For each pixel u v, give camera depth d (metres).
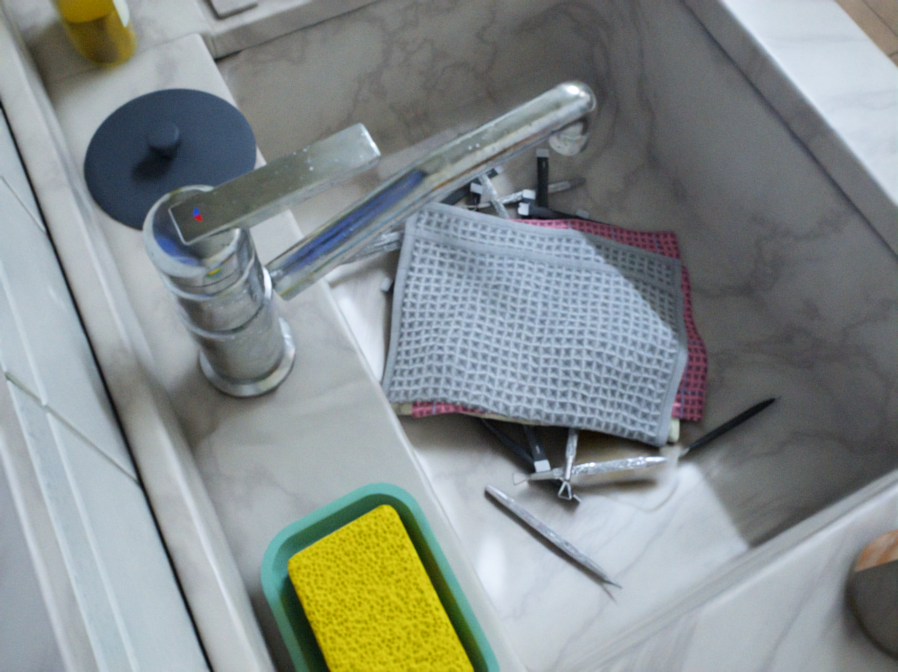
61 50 0.555
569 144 0.434
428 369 0.637
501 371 0.639
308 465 0.442
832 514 0.506
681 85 0.692
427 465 0.641
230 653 0.336
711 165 0.700
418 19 0.669
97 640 0.218
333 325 0.479
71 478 0.265
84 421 0.316
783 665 0.412
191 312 0.371
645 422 0.650
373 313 0.695
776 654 0.414
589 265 0.689
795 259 0.651
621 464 0.631
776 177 0.632
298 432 0.450
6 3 0.534
